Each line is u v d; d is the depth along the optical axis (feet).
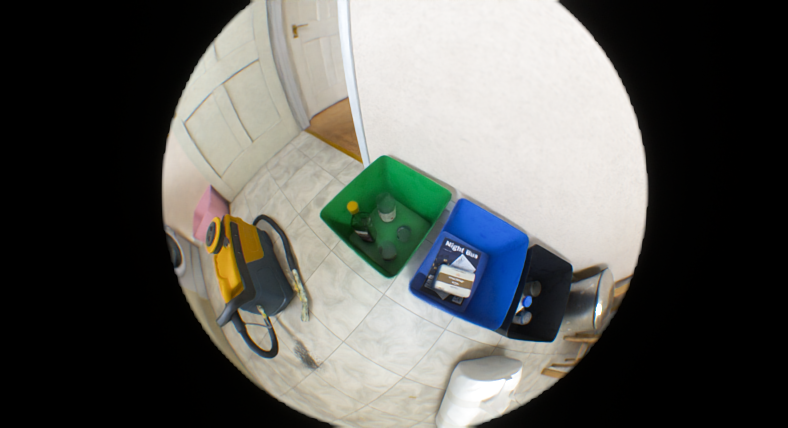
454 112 1.085
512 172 1.113
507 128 0.897
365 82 1.314
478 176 1.398
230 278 0.647
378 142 1.962
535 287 1.433
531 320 1.106
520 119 0.781
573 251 0.989
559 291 0.979
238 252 0.937
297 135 3.613
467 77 0.808
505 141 0.979
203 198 1.447
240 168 2.318
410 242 2.152
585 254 0.836
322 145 3.355
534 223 1.264
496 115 0.887
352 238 2.150
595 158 0.450
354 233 2.196
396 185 2.215
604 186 0.446
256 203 2.374
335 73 3.955
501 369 0.600
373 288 1.774
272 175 2.824
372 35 0.837
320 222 2.272
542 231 1.237
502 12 0.291
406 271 1.927
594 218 0.625
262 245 1.573
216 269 0.538
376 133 1.849
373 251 2.059
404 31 0.720
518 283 1.121
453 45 0.668
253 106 1.971
